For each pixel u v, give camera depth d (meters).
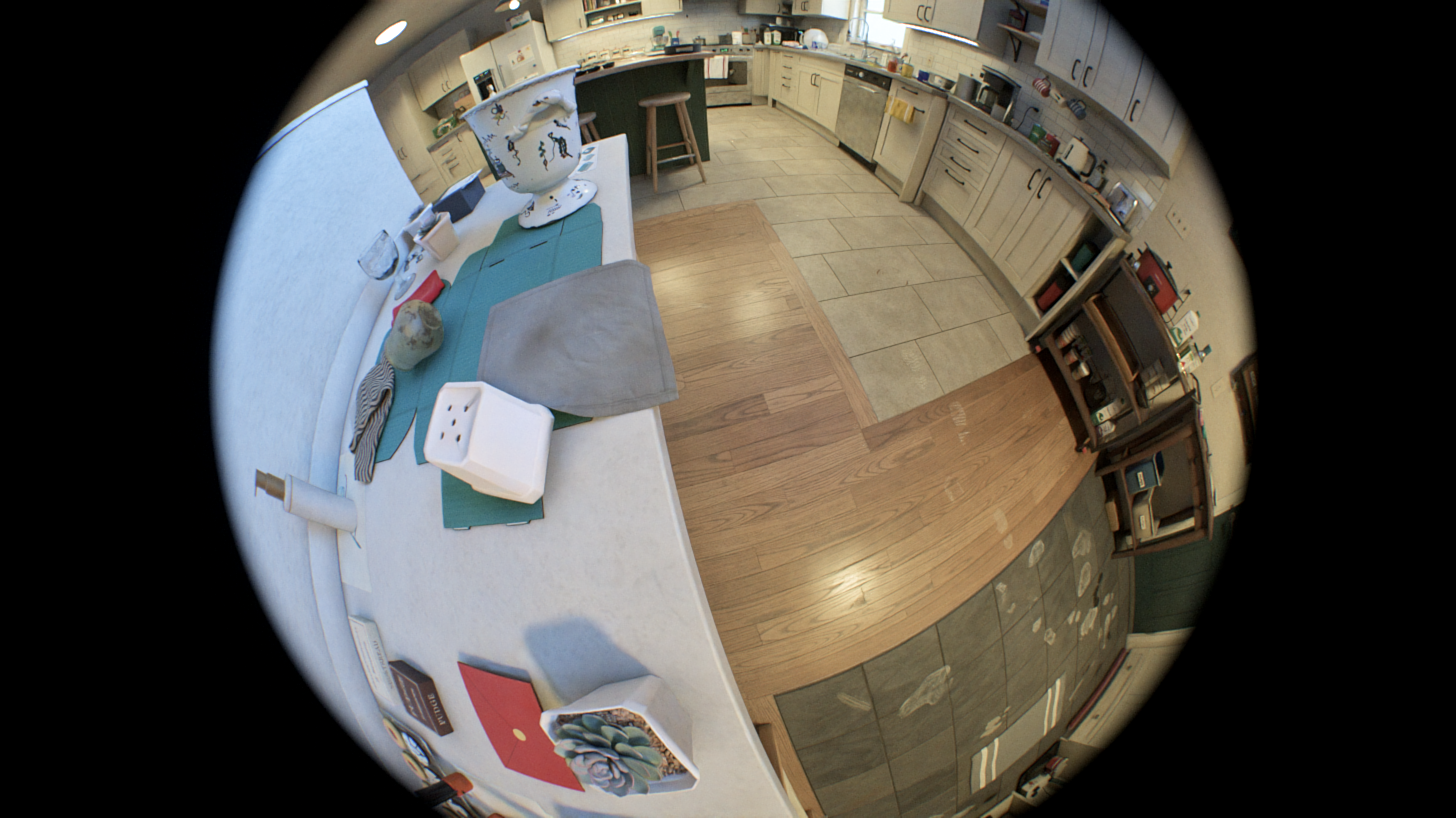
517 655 0.147
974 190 1.210
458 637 0.140
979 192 1.181
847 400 1.078
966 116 0.969
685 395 1.096
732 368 1.144
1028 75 0.531
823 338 1.203
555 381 0.268
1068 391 1.058
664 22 1.921
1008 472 0.904
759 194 1.723
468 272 0.367
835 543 0.851
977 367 1.136
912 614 0.707
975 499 0.872
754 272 1.377
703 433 1.030
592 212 0.407
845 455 0.985
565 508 0.218
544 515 0.214
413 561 0.169
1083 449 0.832
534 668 0.143
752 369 1.141
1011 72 0.628
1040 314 1.097
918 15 0.728
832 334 1.212
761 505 0.917
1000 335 1.225
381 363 0.278
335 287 0.221
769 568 0.823
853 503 0.908
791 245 1.473
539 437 0.212
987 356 1.164
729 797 0.081
